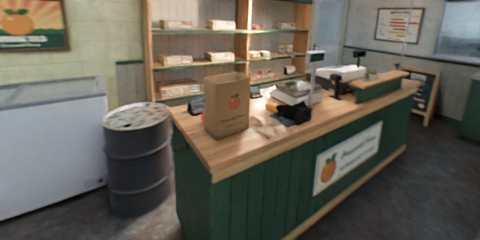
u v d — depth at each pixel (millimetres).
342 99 1694
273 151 1122
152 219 1601
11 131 1451
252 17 3213
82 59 2124
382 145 2064
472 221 1713
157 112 1774
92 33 2133
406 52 3814
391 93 1903
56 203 1704
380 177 2142
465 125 2833
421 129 3165
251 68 3378
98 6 2122
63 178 1667
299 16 3654
